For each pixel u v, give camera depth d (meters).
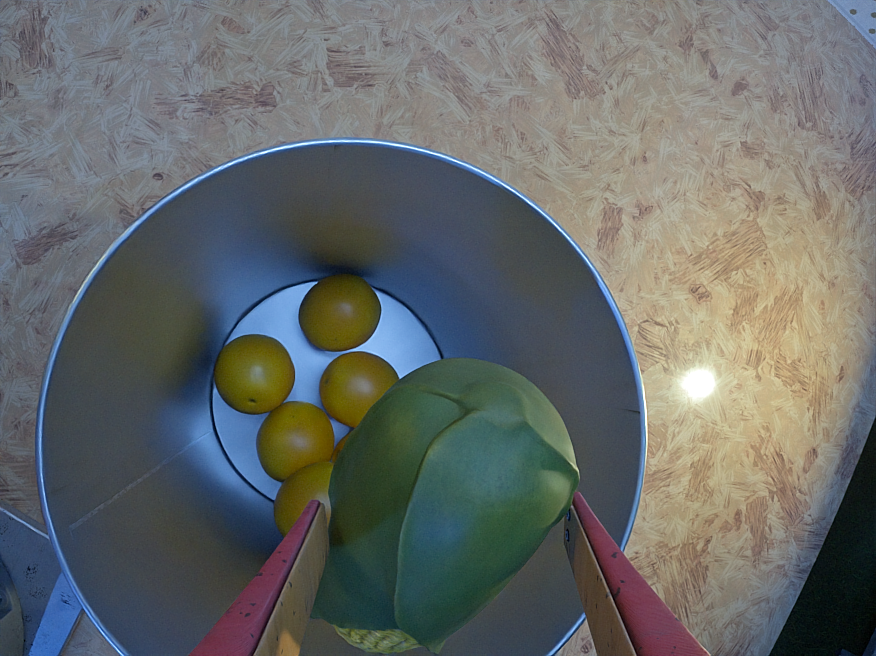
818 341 0.649
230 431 0.492
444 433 0.127
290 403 0.469
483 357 0.444
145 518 0.300
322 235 0.380
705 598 0.604
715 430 0.611
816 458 0.645
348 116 0.532
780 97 0.650
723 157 0.625
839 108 0.674
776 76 0.650
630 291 0.592
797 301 0.643
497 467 0.126
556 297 0.307
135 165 0.488
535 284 0.318
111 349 0.267
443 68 0.554
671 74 0.614
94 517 0.247
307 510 0.154
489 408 0.128
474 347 0.454
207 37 0.505
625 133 0.597
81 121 0.478
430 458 0.125
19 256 0.464
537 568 0.312
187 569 0.308
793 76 0.657
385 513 0.134
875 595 1.791
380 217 0.343
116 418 0.289
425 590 0.137
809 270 0.649
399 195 0.304
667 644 0.096
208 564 0.332
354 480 0.145
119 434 0.293
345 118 0.532
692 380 0.606
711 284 0.615
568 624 0.264
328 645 0.309
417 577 0.135
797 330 0.642
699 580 0.603
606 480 0.294
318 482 0.410
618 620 0.105
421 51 0.550
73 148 0.476
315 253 0.424
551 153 0.577
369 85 0.537
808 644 1.714
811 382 0.645
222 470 0.464
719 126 0.626
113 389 0.281
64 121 0.474
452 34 0.558
